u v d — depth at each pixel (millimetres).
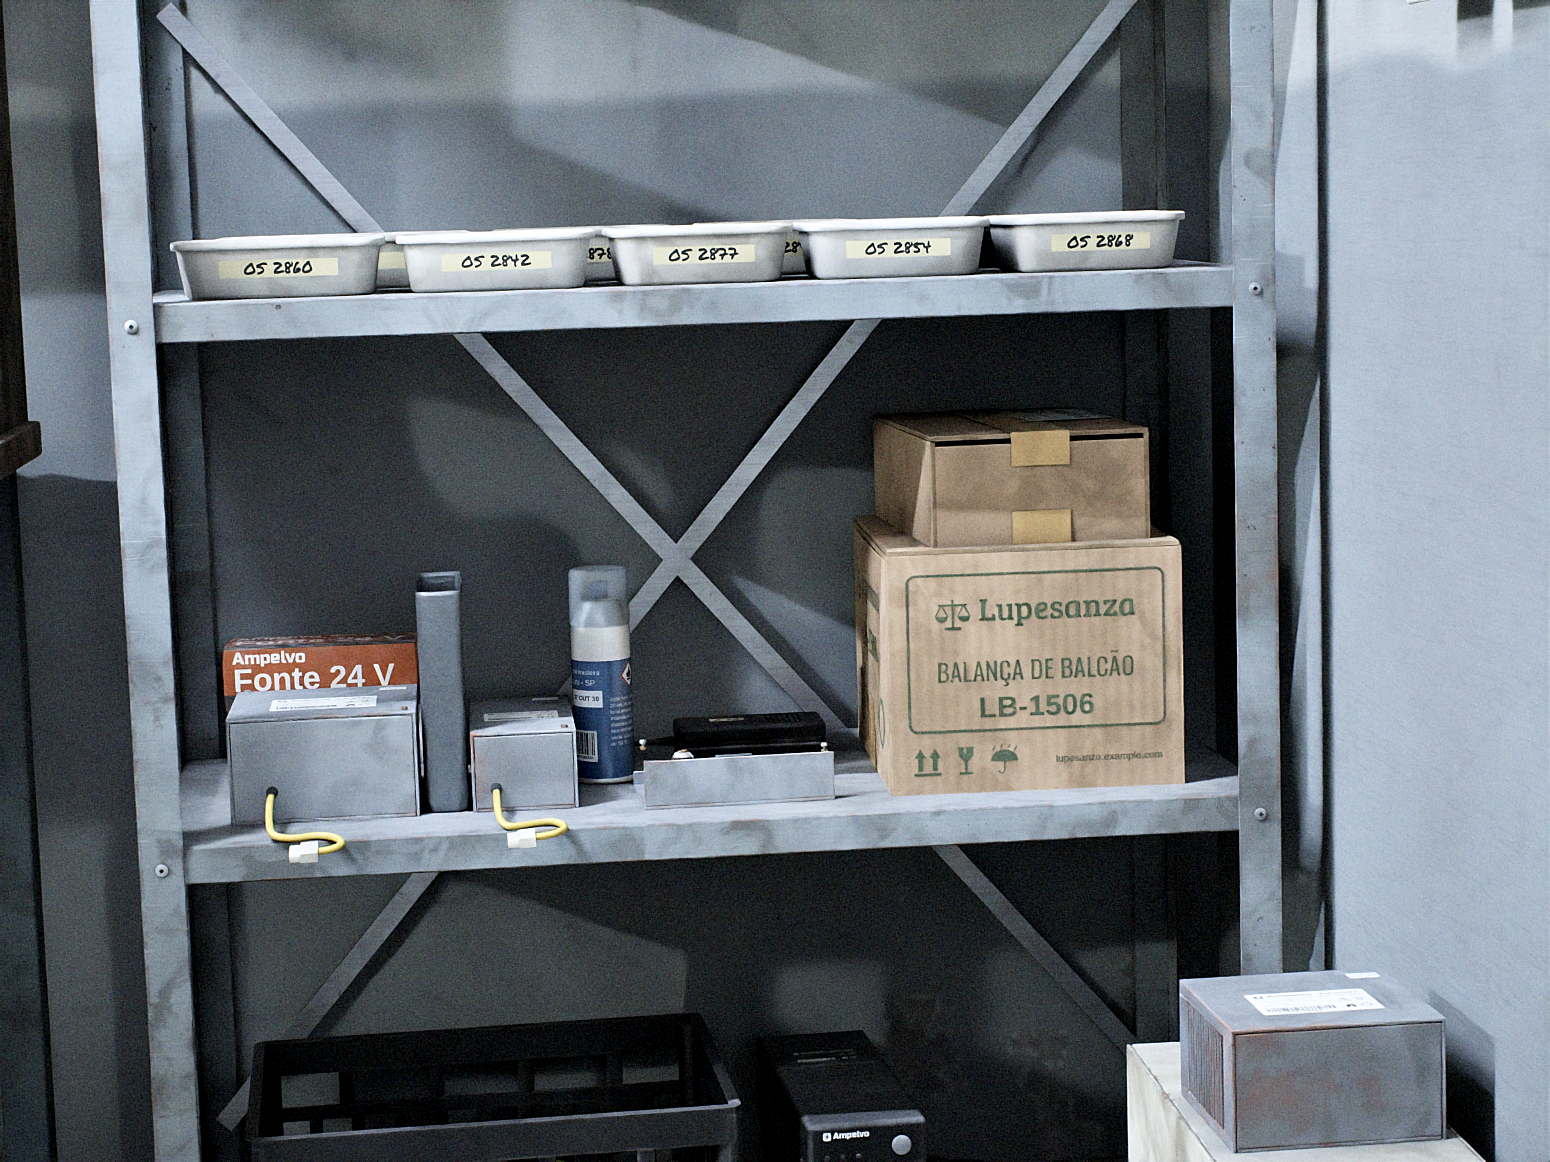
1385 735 2358
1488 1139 2158
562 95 2760
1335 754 2496
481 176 2761
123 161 2329
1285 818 2658
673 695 2836
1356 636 2423
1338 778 2490
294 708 2511
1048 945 2886
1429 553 2231
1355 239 2380
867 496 2832
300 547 2784
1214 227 2817
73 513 2760
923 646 2501
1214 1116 2159
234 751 2471
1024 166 2811
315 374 2767
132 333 2345
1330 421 2469
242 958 2824
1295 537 2588
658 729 2838
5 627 2648
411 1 2737
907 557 2492
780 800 2503
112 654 2778
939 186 2805
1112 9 2787
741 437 2814
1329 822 2522
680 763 2488
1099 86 2809
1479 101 2083
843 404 2820
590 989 2861
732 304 2394
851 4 2777
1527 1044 2069
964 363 2827
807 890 2871
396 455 2783
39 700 2777
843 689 2852
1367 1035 2115
